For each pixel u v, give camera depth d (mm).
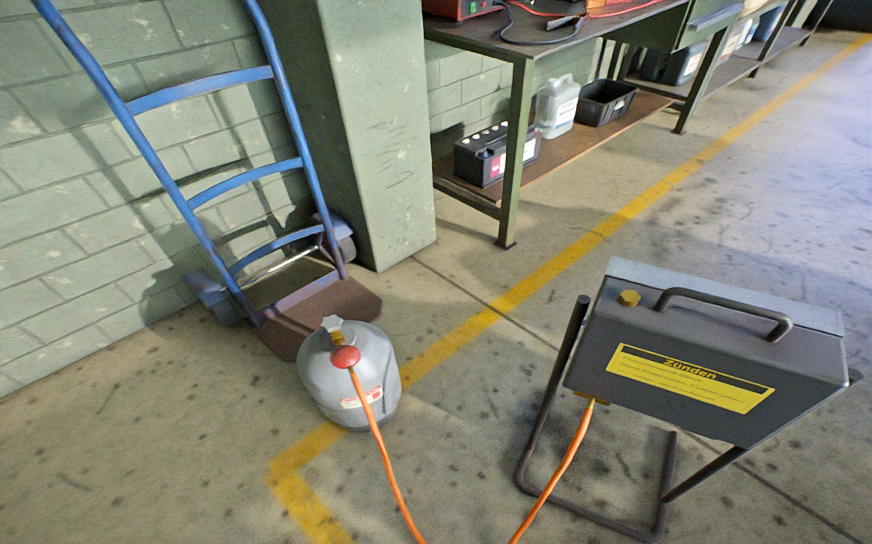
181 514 1126
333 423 1294
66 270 1288
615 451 1219
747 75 3104
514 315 1576
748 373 601
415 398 1348
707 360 615
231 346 1499
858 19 3557
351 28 1078
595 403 1324
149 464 1218
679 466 1187
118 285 1415
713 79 2778
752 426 683
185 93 1009
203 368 1438
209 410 1330
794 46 3490
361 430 1262
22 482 1195
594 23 1349
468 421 1292
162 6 1091
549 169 1925
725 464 853
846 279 1672
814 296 1614
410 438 1258
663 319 626
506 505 1125
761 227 1903
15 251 1180
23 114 1037
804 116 2638
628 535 1060
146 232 1378
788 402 611
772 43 2889
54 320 1347
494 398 1343
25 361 1362
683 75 2650
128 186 1268
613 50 2485
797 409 615
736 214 1971
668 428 1264
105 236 1304
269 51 1042
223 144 1382
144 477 1193
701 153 2355
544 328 1531
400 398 1349
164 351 1489
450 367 1426
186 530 1099
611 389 766
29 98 1029
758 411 651
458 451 1228
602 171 2242
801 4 3443
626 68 2737
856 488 1144
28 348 1345
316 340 1054
